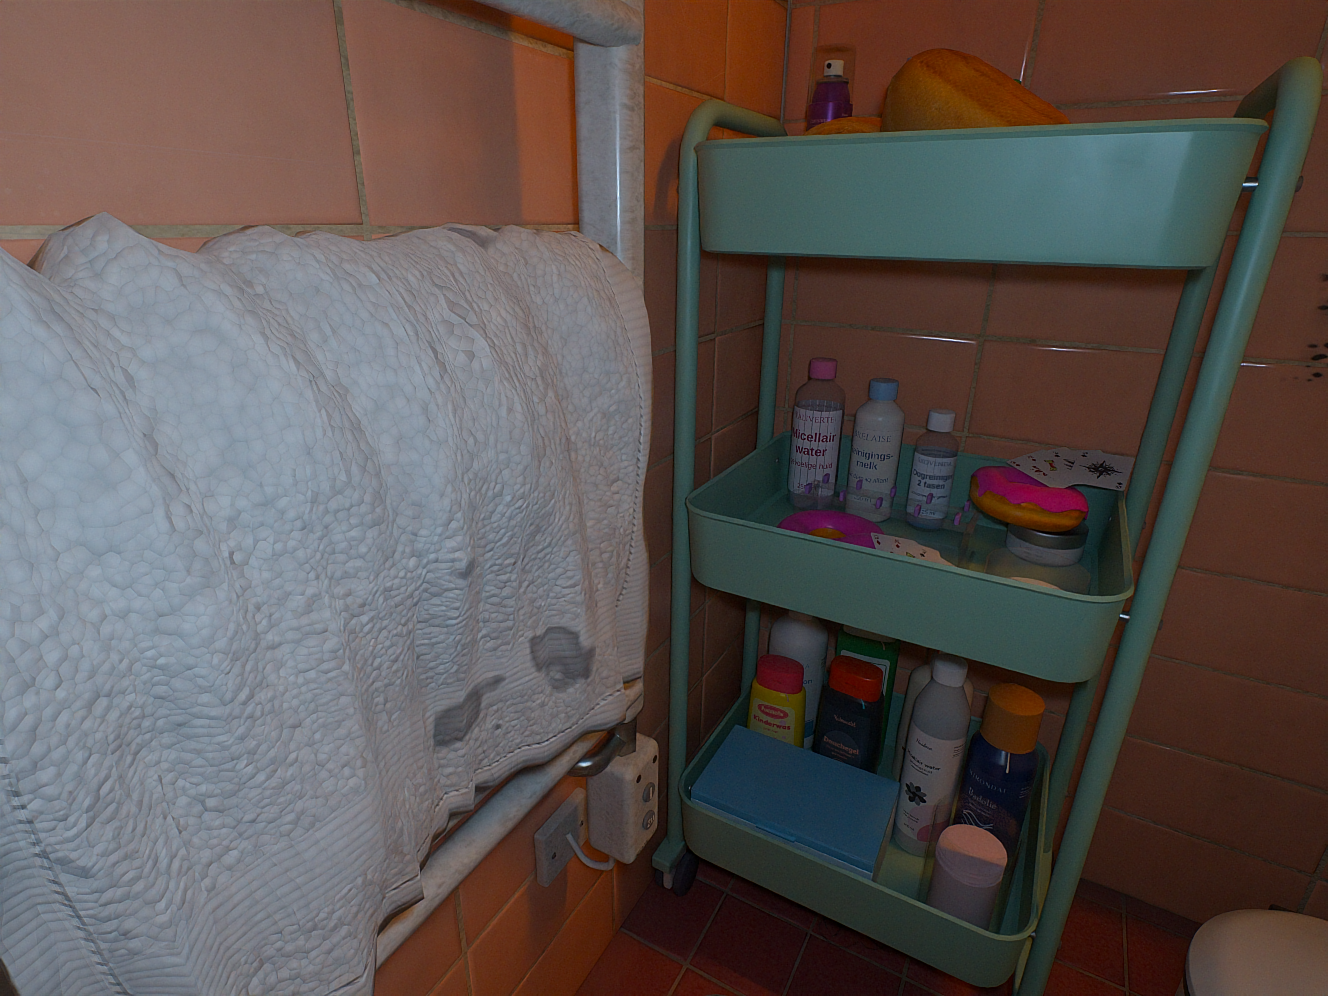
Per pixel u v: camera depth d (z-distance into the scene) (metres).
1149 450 0.627
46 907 0.170
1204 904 0.797
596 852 0.704
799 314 0.811
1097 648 0.490
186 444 0.189
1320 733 0.689
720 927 0.797
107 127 0.251
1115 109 0.616
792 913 0.814
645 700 0.736
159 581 0.177
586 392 0.338
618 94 0.369
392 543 0.241
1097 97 0.620
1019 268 0.689
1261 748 0.718
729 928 0.796
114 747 0.175
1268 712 0.705
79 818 0.165
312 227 0.325
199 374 0.189
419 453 0.238
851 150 0.454
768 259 0.743
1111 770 0.537
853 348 0.793
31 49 0.229
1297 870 0.740
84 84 0.243
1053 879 0.591
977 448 0.761
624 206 0.390
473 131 0.394
